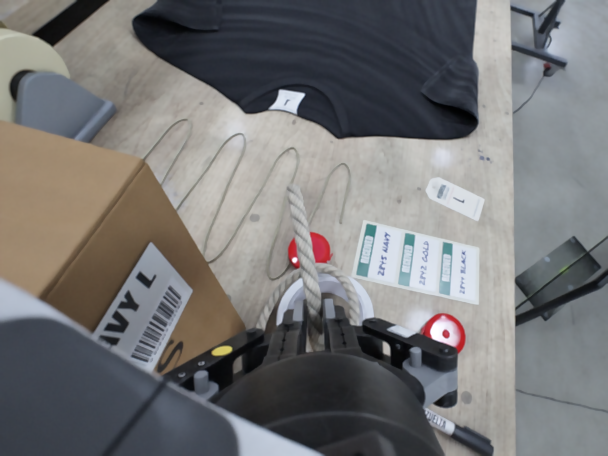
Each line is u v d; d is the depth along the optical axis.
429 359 0.156
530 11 2.425
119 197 0.123
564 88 2.289
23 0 0.499
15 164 0.117
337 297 0.424
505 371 0.422
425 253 0.478
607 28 2.866
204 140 0.493
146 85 0.519
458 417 0.386
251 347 0.170
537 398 1.258
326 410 0.078
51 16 0.541
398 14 0.750
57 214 0.112
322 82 0.595
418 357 0.157
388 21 0.729
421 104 0.621
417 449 0.076
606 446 1.228
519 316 1.117
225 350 0.159
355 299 0.338
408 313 0.433
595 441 1.228
